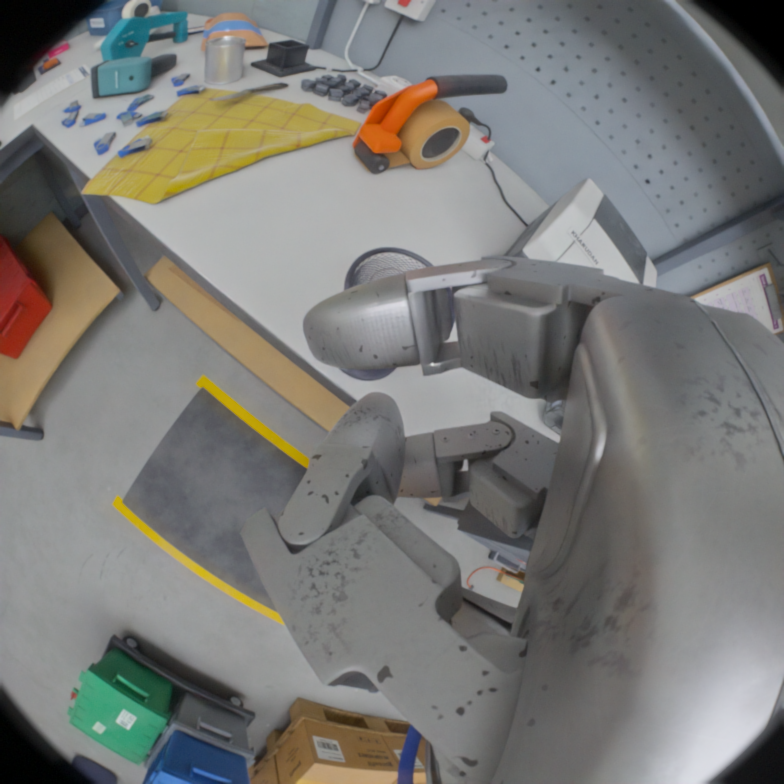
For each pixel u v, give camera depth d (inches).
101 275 27.98
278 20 13.31
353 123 14.58
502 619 7.74
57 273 24.29
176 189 9.19
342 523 2.08
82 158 7.18
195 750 13.78
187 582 32.11
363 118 15.15
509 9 8.61
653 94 8.81
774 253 9.89
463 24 10.91
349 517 2.12
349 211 12.99
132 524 30.56
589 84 11.08
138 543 30.30
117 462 31.38
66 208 25.49
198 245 9.82
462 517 37.88
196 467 36.43
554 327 1.99
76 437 28.74
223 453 38.46
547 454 3.44
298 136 12.52
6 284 14.77
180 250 9.47
